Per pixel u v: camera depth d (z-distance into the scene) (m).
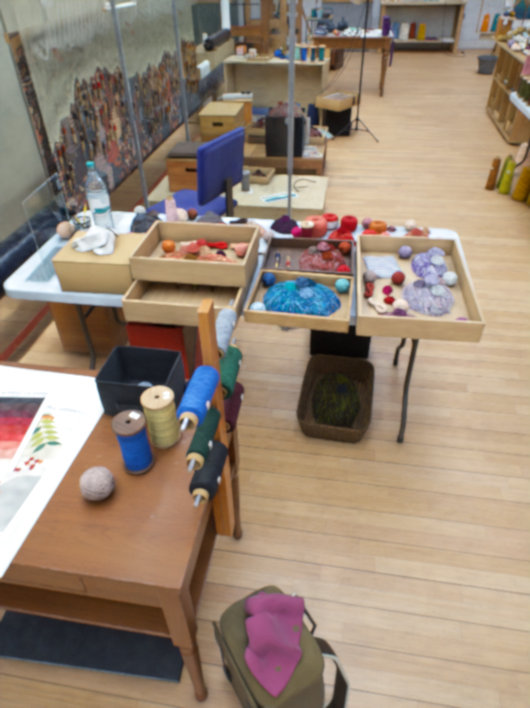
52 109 2.831
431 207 4.310
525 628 1.669
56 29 2.704
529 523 1.968
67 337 2.779
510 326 2.969
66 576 1.120
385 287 1.900
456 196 4.485
